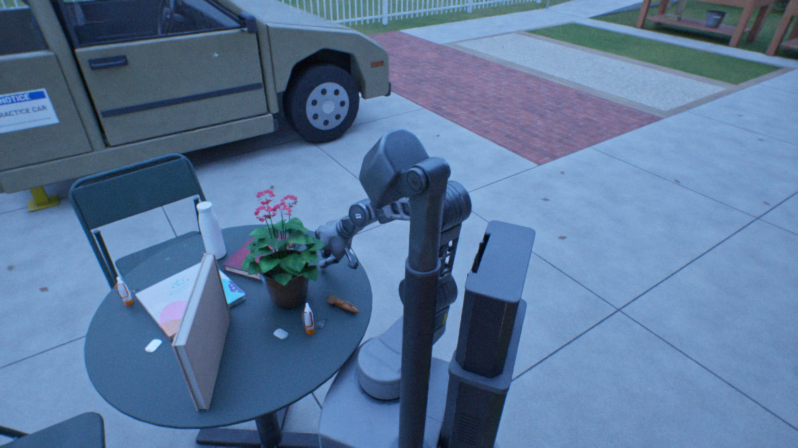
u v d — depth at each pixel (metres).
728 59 5.935
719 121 4.245
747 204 3.068
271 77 3.272
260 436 1.630
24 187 2.752
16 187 2.729
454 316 2.225
